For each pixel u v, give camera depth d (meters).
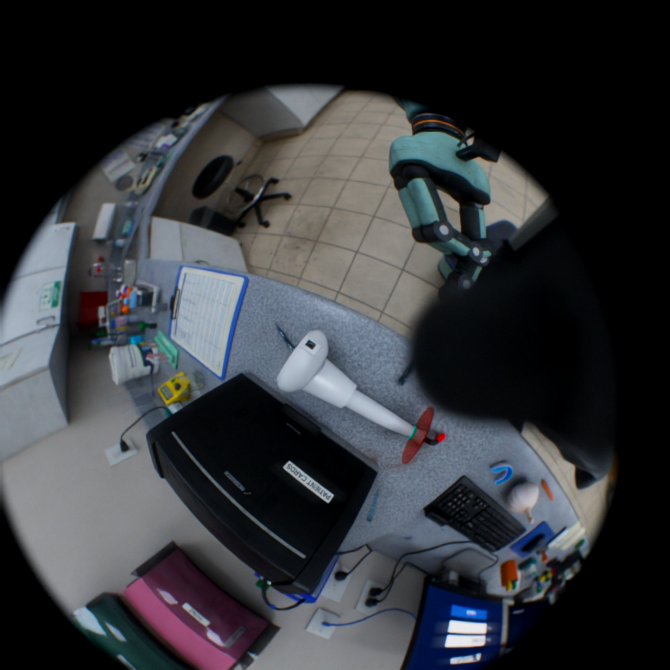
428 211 0.083
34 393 0.177
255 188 0.937
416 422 0.239
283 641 0.226
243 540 0.164
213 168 0.442
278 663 0.159
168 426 0.226
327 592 0.388
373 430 0.275
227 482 0.204
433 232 0.095
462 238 0.088
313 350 0.196
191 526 0.424
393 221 0.710
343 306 0.242
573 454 0.112
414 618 0.291
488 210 0.349
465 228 0.090
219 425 0.252
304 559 0.165
